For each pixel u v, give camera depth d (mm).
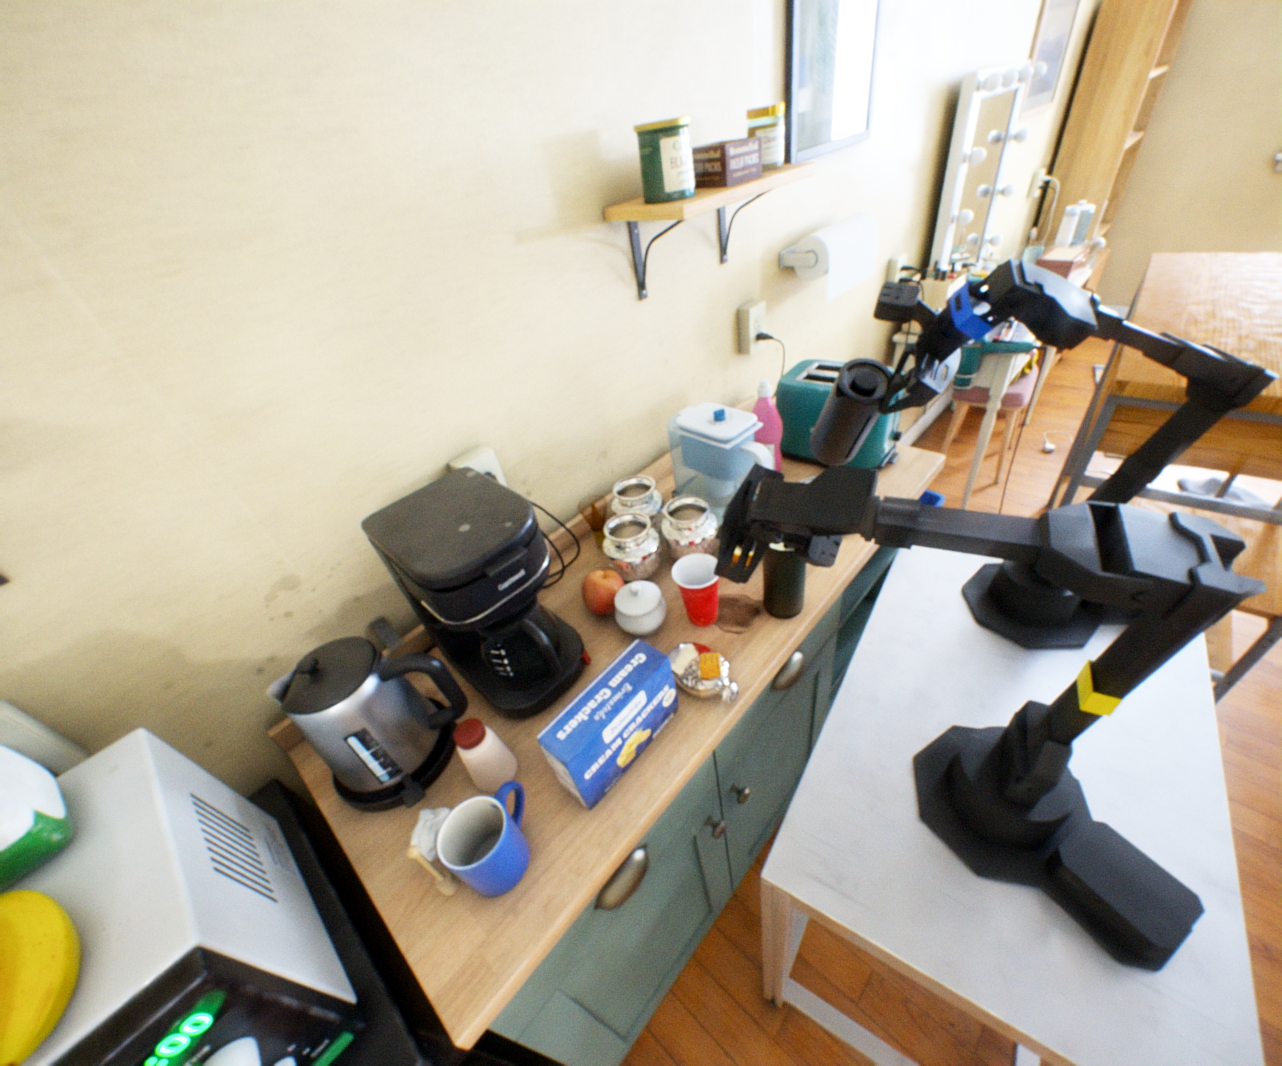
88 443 564
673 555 988
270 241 615
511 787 627
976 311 618
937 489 2489
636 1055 1129
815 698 1176
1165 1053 504
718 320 1273
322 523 768
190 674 711
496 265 823
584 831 655
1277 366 1046
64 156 487
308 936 562
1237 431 1056
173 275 566
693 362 1260
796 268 1374
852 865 661
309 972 510
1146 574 383
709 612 861
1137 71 2536
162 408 597
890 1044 1089
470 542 635
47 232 495
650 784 690
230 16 531
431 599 621
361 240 680
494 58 719
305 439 713
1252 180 2929
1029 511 2283
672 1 885
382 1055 533
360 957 601
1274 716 1486
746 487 668
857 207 1566
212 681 734
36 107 467
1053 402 2949
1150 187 3193
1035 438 2702
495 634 729
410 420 809
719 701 771
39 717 613
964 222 1900
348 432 750
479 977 555
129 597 635
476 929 589
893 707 817
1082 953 568
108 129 500
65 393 539
